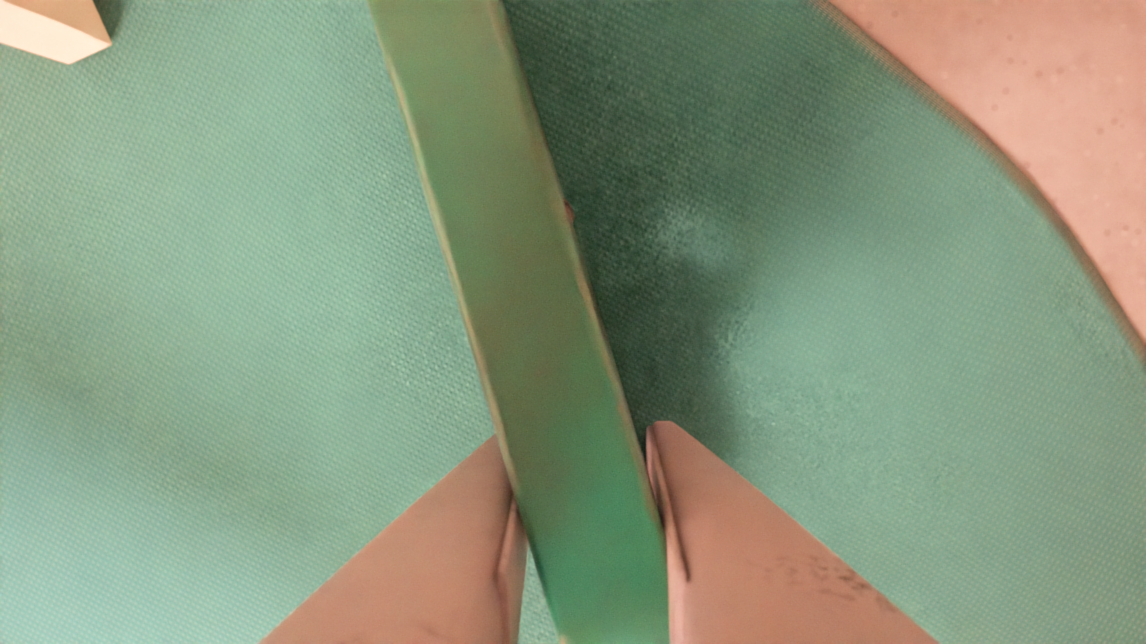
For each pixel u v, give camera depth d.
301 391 0.174
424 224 0.169
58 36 0.153
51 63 0.167
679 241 0.169
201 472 0.176
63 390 0.174
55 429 0.175
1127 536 0.174
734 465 0.174
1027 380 0.171
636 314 0.171
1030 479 0.173
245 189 0.169
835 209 0.168
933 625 0.177
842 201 0.168
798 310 0.170
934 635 0.177
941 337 0.170
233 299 0.172
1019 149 0.168
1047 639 0.176
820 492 0.174
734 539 0.110
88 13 0.160
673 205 0.168
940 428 0.172
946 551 0.175
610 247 0.169
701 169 0.167
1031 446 0.172
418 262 0.170
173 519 0.177
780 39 0.165
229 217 0.170
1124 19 0.165
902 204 0.168
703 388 0.172
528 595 0.178
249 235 0.170
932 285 0.169
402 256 0.170
